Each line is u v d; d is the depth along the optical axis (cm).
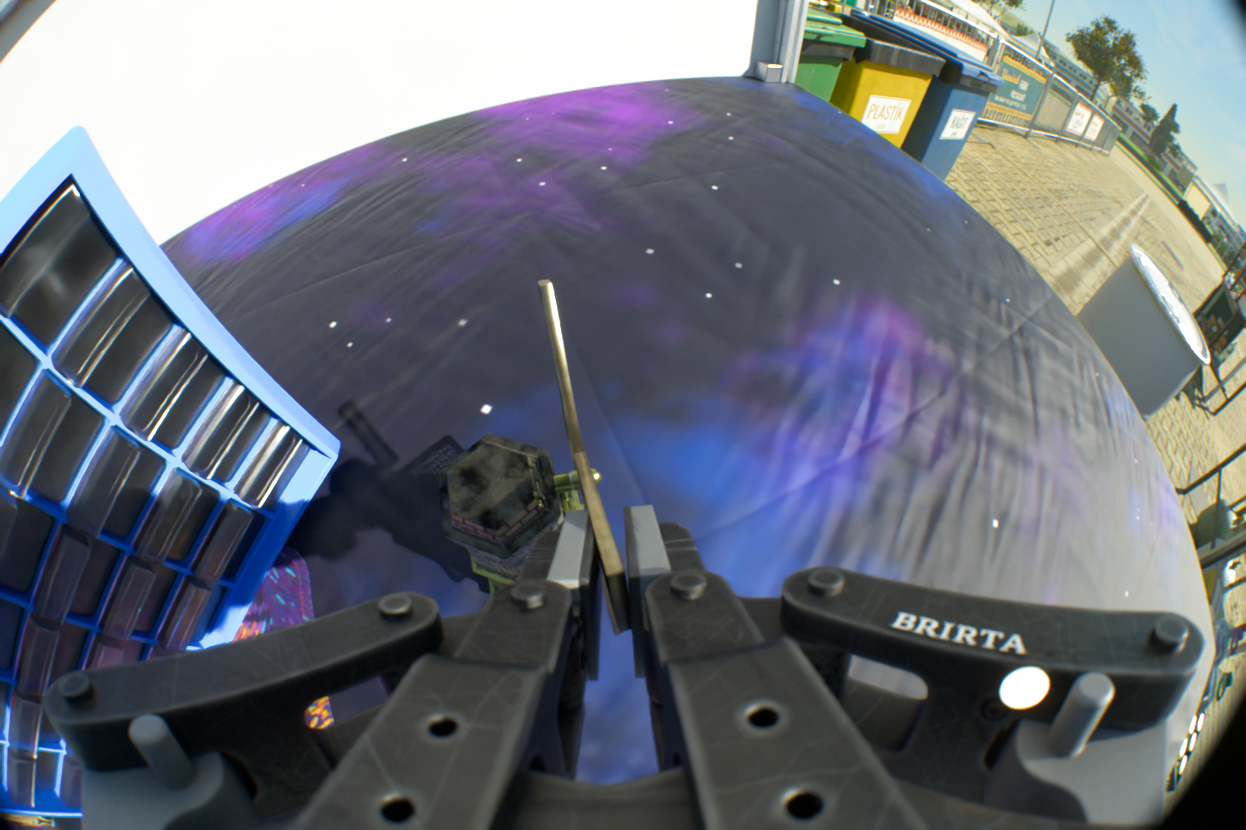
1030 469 20.5
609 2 50.0
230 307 35.2
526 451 12.9
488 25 47.8
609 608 12.3
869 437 24.2
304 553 21.1
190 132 38.6
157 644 11.5
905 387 26.2
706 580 5.3
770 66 62.3
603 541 7.4
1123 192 296.5
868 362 27.7
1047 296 31.5
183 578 14.0
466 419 26.7
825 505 21.9
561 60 55.9
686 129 50.3
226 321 33.9
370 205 43.3
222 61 34.2
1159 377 38.0
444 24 45.4
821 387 26.8
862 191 41.9
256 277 37.6
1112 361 54.4
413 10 42.1
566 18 50.4
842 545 20.3
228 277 38.4
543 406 27.1
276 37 36.1
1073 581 14.1
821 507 21.9
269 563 19.2
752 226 37.3
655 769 14.1
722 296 32.1
